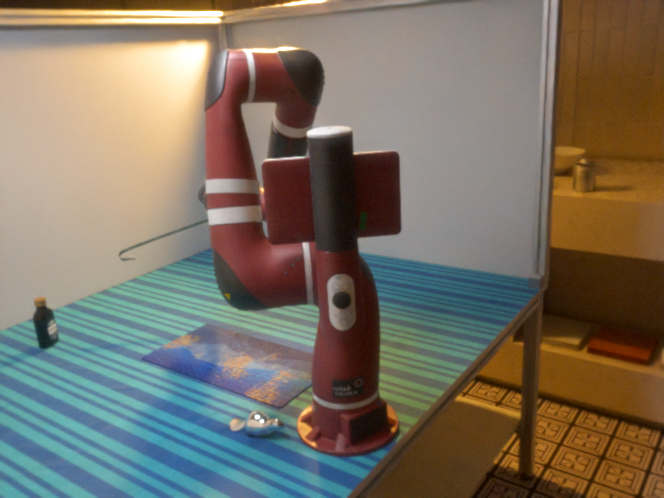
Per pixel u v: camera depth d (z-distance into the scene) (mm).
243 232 1193
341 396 1182
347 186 1093
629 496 2059
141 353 1656
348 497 1082
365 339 1181
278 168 1122
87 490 1136
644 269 2577
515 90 1849
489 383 2790
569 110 2993
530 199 1919
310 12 2136
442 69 1962
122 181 2143
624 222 2228
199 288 2097
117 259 2168
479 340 1606
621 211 2224
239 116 1193
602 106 2901
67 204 1985
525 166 1898
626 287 2642
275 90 1223
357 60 2129
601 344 2516
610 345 2503
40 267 1938
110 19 1979
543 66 1746
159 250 2316
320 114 2284
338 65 2179
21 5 5499
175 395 1438
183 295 2044
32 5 5402
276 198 1137
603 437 2367
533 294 1871
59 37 1890
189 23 2243
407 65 2027
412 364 1508
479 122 1942
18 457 1246
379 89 2113
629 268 2612
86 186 2032
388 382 1434
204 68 2379
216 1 4133
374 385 1210
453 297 1887
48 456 1243
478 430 2069
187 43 2295
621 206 2219
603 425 2439
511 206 1961
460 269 2115
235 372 1518
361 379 1182
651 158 2840
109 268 2146
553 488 2118
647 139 2829
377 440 1208
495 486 2145
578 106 2964
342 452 1180
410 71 2027
